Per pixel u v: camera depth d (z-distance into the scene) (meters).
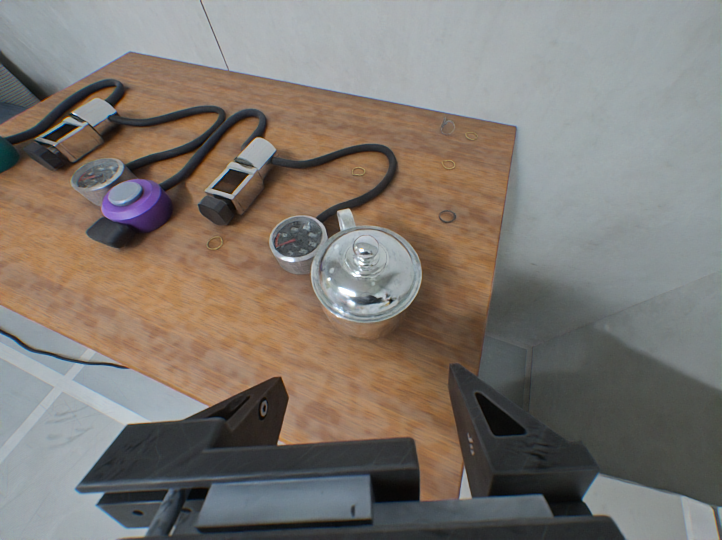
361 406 0.231
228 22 0.459
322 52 0.445
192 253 0.313
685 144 0.373
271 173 0.380
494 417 0.102
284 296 0.284
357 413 0.228
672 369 0.539
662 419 0.527
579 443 0.084
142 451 0.071
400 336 0.261
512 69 0.373
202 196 0.359
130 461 0.069
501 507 0.059
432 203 0.347
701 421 0.465
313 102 0.470
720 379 0.458
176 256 0.311
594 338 0.773
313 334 0.263
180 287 0.291
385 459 0.063
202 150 0.393
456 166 0.382
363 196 0.340
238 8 0.435
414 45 0.391
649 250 0.533
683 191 0.423
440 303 0.277
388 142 0.411
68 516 0.848
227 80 0.512
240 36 0.472
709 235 0.466
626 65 0.330
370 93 0.473
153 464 0.068
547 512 0.058
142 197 0.310
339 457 0.065
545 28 0.329
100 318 0.274
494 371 1.047
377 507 0.062
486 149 0.400
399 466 0.062
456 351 0.253
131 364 0.251
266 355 0.253
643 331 0.628
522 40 0.345
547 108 0.397
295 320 0.270
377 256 0.191
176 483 0.064
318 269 0.205
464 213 0.338
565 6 0.308
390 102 0.466
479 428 0.091
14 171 0.389
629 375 0.627
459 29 0.358
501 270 0.755
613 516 0.207
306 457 0.065
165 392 1.025
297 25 0.425
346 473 0.062
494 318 1.012
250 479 0.064
